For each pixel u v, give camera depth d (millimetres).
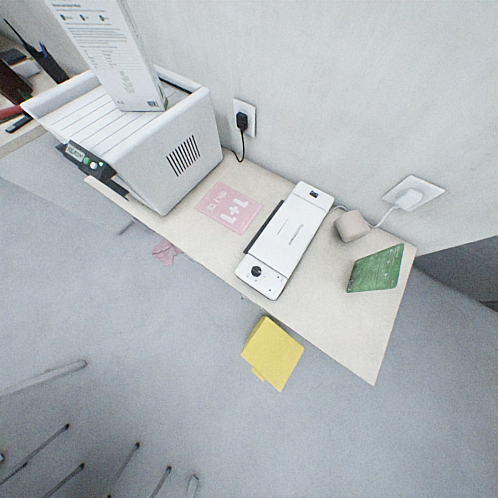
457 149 295
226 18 333
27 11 679
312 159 475
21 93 752
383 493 824
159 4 381
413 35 231
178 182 493
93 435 882
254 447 877
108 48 309
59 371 862
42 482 816
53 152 787
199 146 486
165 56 480
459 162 306
